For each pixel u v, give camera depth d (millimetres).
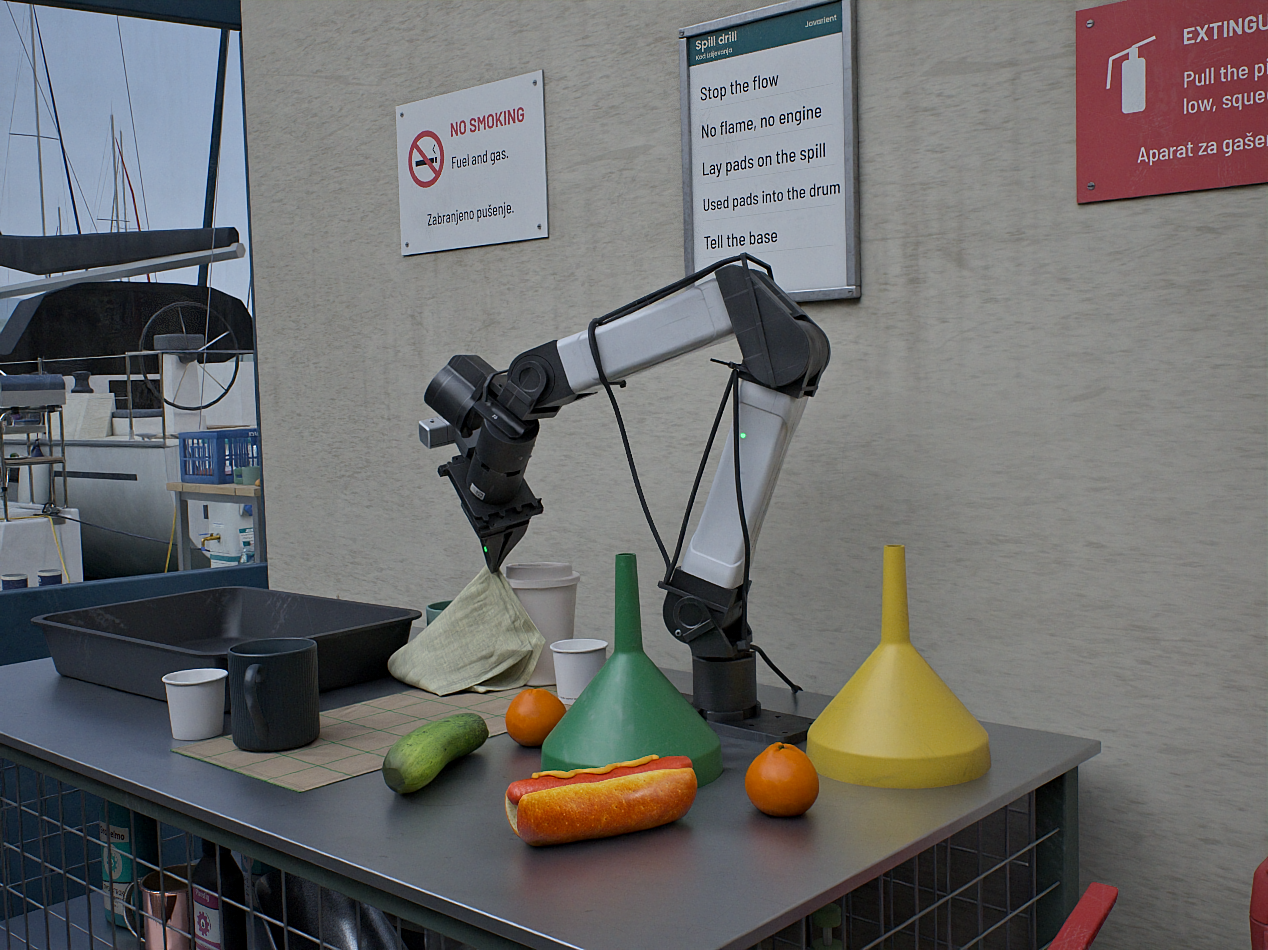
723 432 1545
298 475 2129
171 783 1165
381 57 1914
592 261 1665
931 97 1337
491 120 1765
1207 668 1194
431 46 1840
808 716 1330
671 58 1557
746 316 1229
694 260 1547
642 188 1601
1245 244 1147
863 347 1410
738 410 1247
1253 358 1150
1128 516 1233
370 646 1528
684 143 1539
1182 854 1221
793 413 1248
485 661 1478
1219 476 1176
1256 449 1153
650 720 1115
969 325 1327
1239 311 1155
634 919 846
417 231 1883
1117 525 1240
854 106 1389
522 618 1460
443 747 1142
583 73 1652
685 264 1551
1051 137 1256
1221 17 1144
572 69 1664
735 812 1046
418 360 1907
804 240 1443
